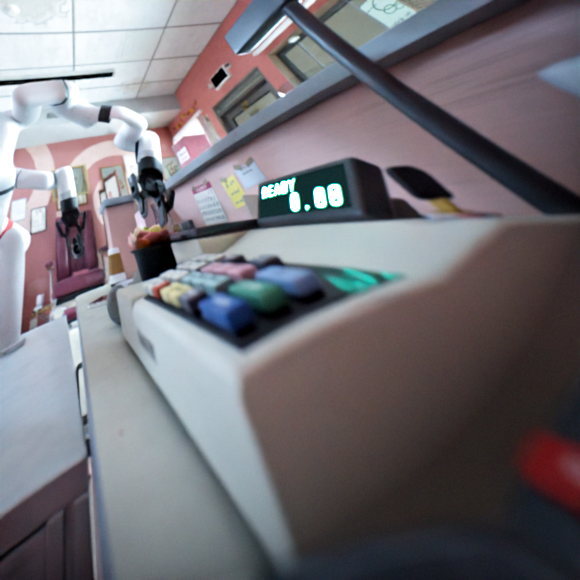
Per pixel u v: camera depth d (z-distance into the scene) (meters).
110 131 4.663
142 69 3.742
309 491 0.127
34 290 3.411
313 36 0.348
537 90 0.344
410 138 0.419
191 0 2.825
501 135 0.364
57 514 0.307
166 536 0.159
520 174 0.248
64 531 0.305
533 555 0.099
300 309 0.169
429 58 0.396
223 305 0.170
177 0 2.785
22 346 0.866
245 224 0.403
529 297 0.179
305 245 0.271
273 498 0.127
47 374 0.562
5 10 2.435
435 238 0.207
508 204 0.370
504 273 0.184
